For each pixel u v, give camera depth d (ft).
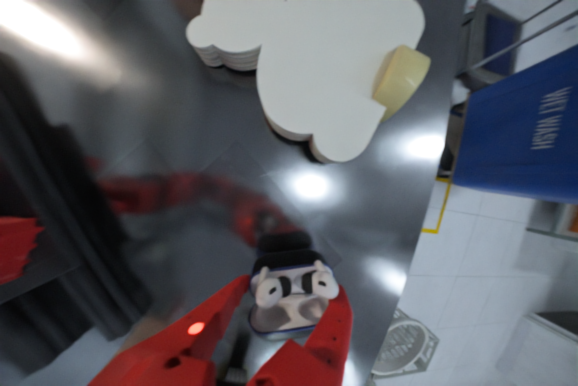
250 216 0.414
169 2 0.330
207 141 0.380
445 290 4.054
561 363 3.896
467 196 3.733
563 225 3.514
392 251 0.471
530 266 4.410
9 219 0.255
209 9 0.292
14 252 0.255
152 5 0.327
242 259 0.426
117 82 0.341
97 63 0.330
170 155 0.375
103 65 0.332
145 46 0.338
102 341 0.416
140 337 0.426
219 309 0.226
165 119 0.364
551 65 1.825
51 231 0.289
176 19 0.337
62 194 0.357
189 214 0.397
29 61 0.311
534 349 4.296
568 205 3.469
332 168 0.420
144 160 0.370
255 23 0.294
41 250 0.288
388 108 0.303
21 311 0.351
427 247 3.784
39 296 0.380
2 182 0.264
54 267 0.295
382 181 0.439
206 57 0.327
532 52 3.450
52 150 0.342
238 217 0.411
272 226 0.423
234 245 0.419
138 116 0.356
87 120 0.344
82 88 0.333
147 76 0.347
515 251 4.221
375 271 0.474
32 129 0.330
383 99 0.294
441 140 0.443
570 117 1.639
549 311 4.806
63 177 0.352
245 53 0.305
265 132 0.391
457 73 3.239
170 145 0.373
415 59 0.254
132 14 0.325
